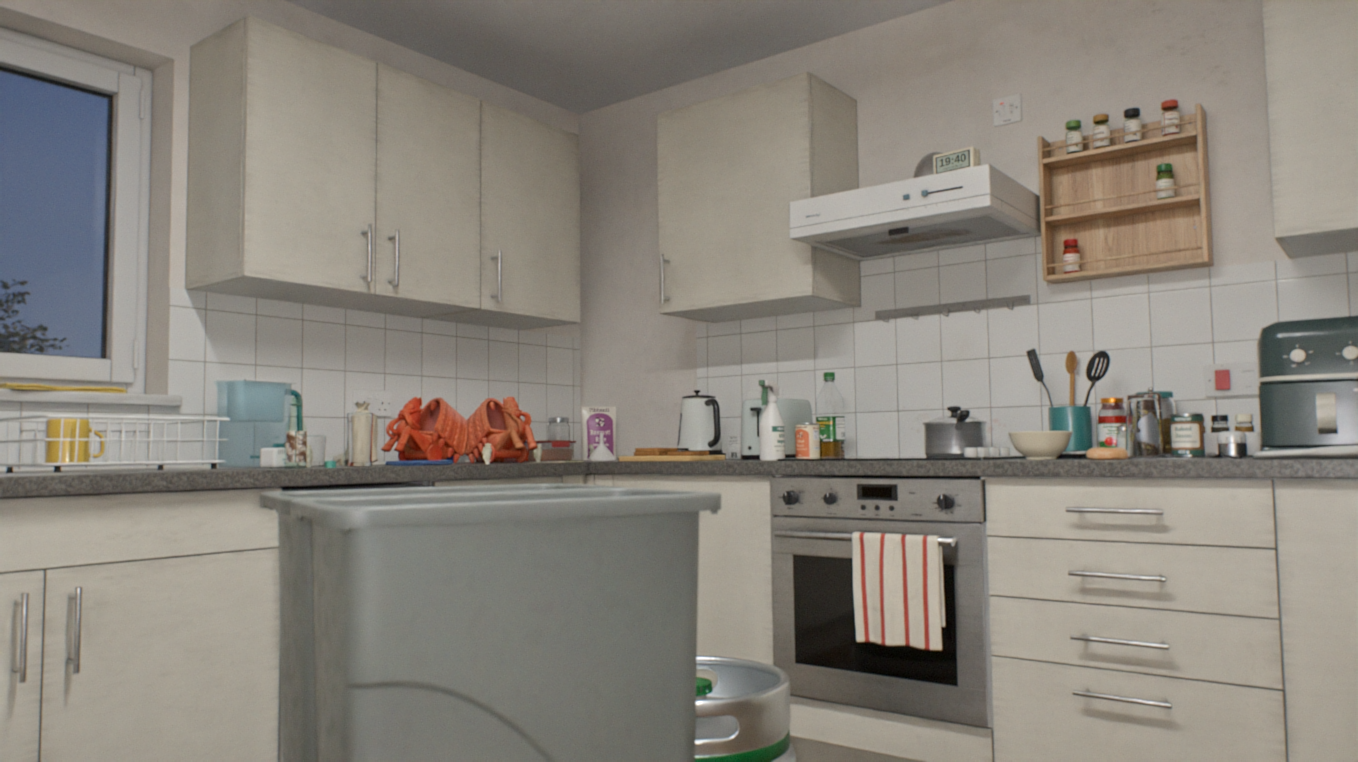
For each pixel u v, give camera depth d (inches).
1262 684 77.50
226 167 101.89
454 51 133.29
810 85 117.88
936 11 121.32
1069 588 86.88
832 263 119.90
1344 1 84.21
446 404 119.01
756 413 118.05
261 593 88.80
